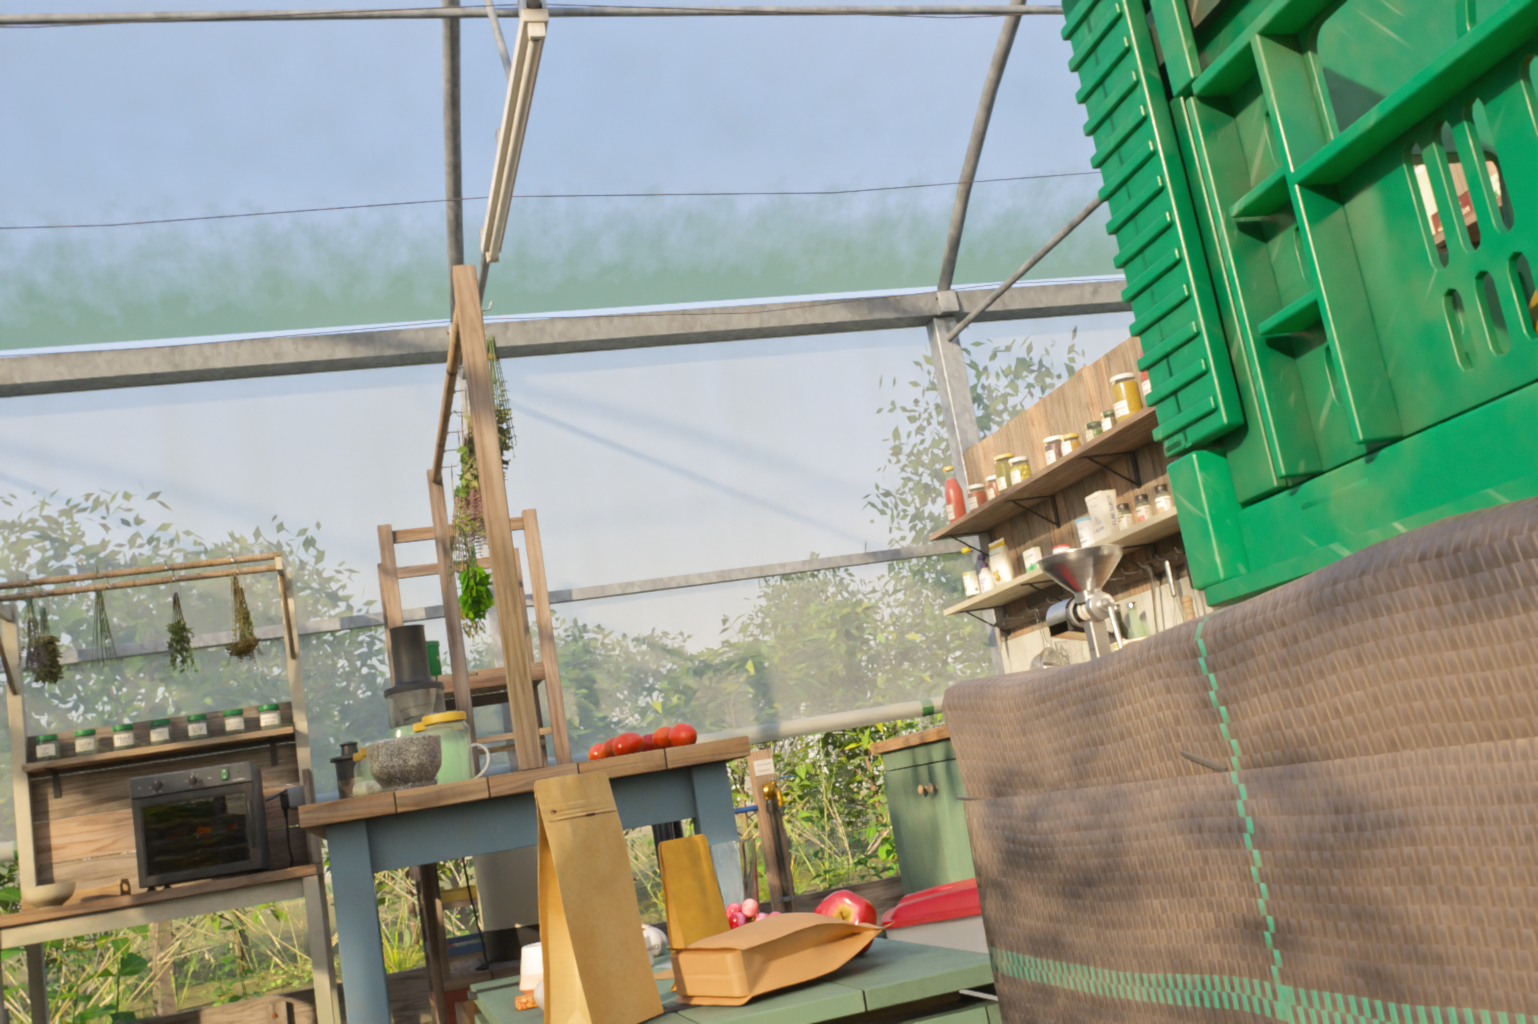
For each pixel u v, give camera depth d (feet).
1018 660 18.016
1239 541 0.968
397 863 7.796
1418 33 1.106
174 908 13.540
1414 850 0.547
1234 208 0.900
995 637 18.923
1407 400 0.810
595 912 4.897
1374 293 0.826
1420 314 0.792
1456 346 0.770
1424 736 0.538
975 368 37.414
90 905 13.297
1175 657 0.689
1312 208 0.838
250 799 14.054
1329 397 0.877
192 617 31.547
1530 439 0.712
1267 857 0.639
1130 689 0.741
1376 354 0.825
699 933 5.690
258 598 34.978
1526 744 0.489
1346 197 0.840
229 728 15.504
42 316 16.208
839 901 5.733
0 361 16.187
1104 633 12.313
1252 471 0.946
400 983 16.240
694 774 8.265
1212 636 0.652
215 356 16.885
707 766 8.295
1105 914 0.786
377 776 8.070
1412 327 0.799
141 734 15.559
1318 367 0.884
